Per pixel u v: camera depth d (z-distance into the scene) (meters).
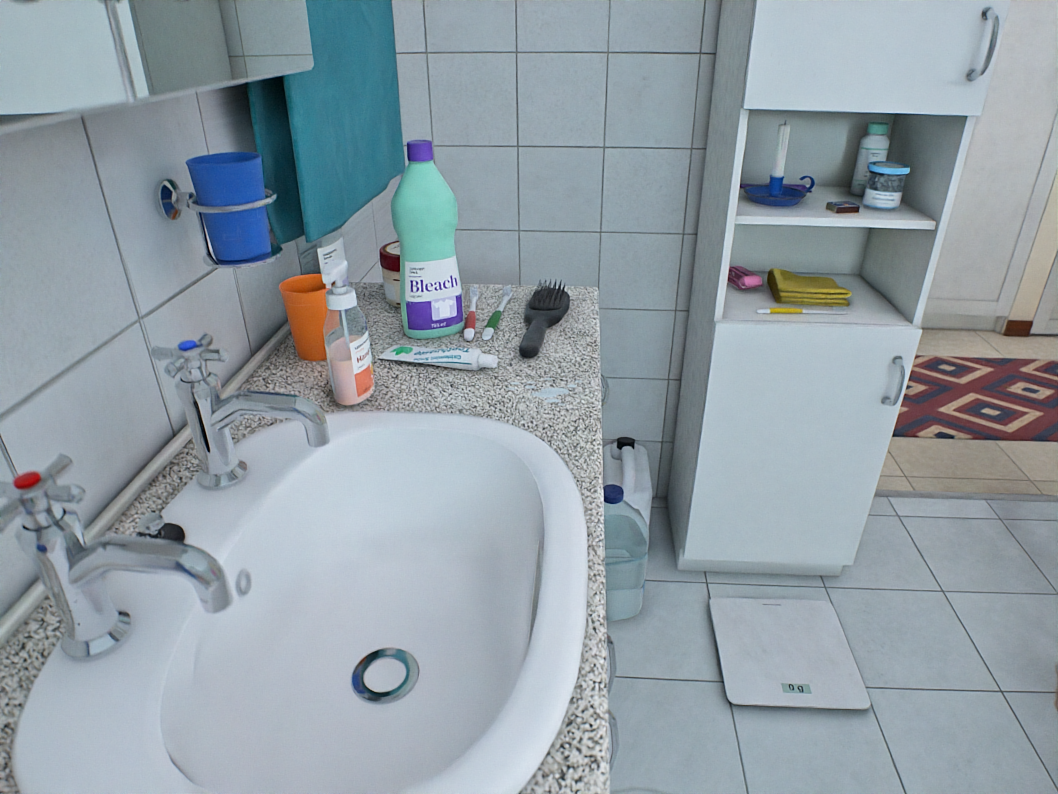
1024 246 2.867
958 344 2.975
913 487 2.062
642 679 1.467
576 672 0.465
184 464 0.696
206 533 0.582
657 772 1.280
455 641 0.664
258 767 0.538
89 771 0.391
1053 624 1.578
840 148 1.501
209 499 0.624
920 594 1.674
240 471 0.650
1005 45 2.511
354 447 0.732
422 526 0.775
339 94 0.939
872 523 1.916
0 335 0.502
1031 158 2.700
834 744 1.324
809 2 1.088
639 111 1.511
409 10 1.444
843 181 1.535
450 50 1.477
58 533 0.422
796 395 1.439
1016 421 2.385
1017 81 2.568
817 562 1.656
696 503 1.595
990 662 1.487
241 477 0.648
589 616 0.518
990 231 2.856
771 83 1.152
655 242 1.653
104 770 0.392
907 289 1.386
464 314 1.046
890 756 1.298
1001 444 2.268
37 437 0.542
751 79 1.151
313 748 0.562
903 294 1.404
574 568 0.547
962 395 2.554
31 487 0.409
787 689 1.412
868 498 1.554
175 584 0.529
